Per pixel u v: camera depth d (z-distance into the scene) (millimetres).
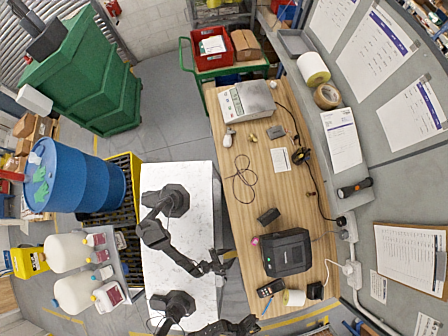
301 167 985
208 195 954
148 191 952
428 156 256
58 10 799
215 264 672
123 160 1787
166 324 593
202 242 904
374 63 347
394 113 341
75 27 704
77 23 712
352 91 494
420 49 184
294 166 987
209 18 1128
